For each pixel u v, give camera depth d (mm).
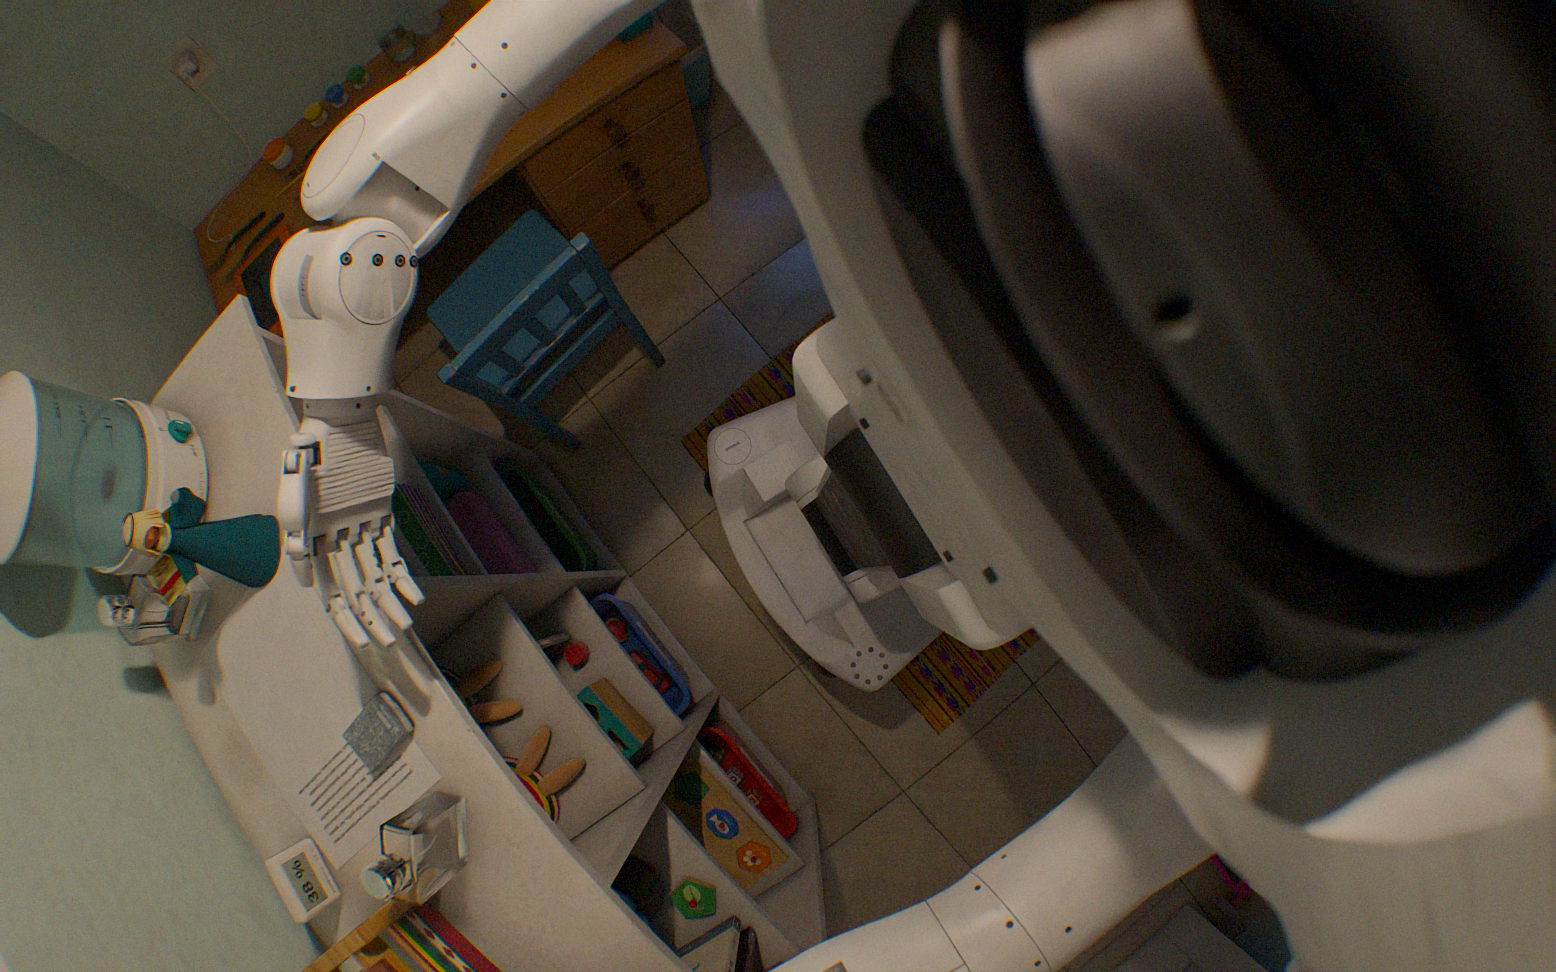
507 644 816
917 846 1466
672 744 1042
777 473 1179
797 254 1622
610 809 793
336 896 440
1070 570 139
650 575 1537
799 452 1184
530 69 347
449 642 815
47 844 239
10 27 332
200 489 474
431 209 389
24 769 255
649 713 1122
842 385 326
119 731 387
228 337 509
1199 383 50
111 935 246
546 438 1571
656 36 1024
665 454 1567
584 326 1602
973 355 122
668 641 1456
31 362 449
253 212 995
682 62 1434
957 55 56
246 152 989
